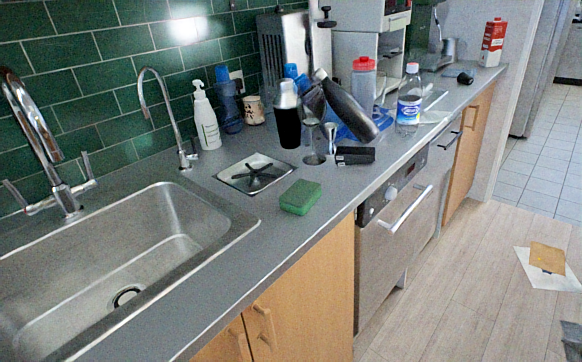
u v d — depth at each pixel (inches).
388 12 46.77
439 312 57.77
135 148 38.43
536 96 104.10
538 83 102.70
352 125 36.79
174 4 37.23
